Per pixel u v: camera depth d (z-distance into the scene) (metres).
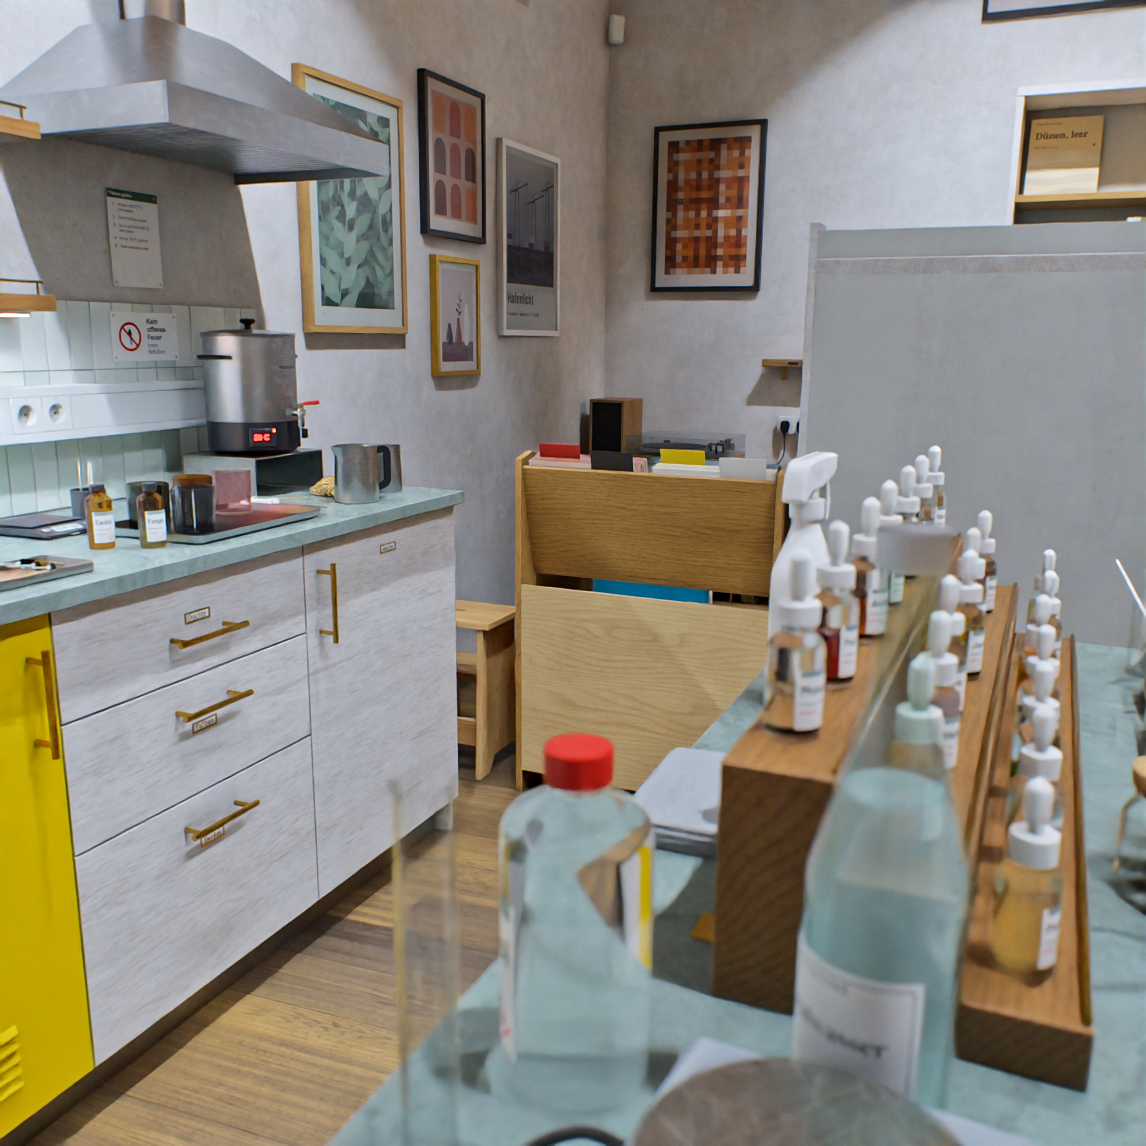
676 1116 0.421
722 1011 0.605
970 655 0.899
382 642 2.442
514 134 4.017
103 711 1.722
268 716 2.098
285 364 2.476
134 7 2.236
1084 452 2.347
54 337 2.255
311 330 2.995
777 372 4.706
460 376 3.824
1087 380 2.317
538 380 4.403
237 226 2.732
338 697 2.306
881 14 4.265
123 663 1.749
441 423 3.736
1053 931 0.569
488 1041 0.577
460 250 3.742
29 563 1.697
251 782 2.070
